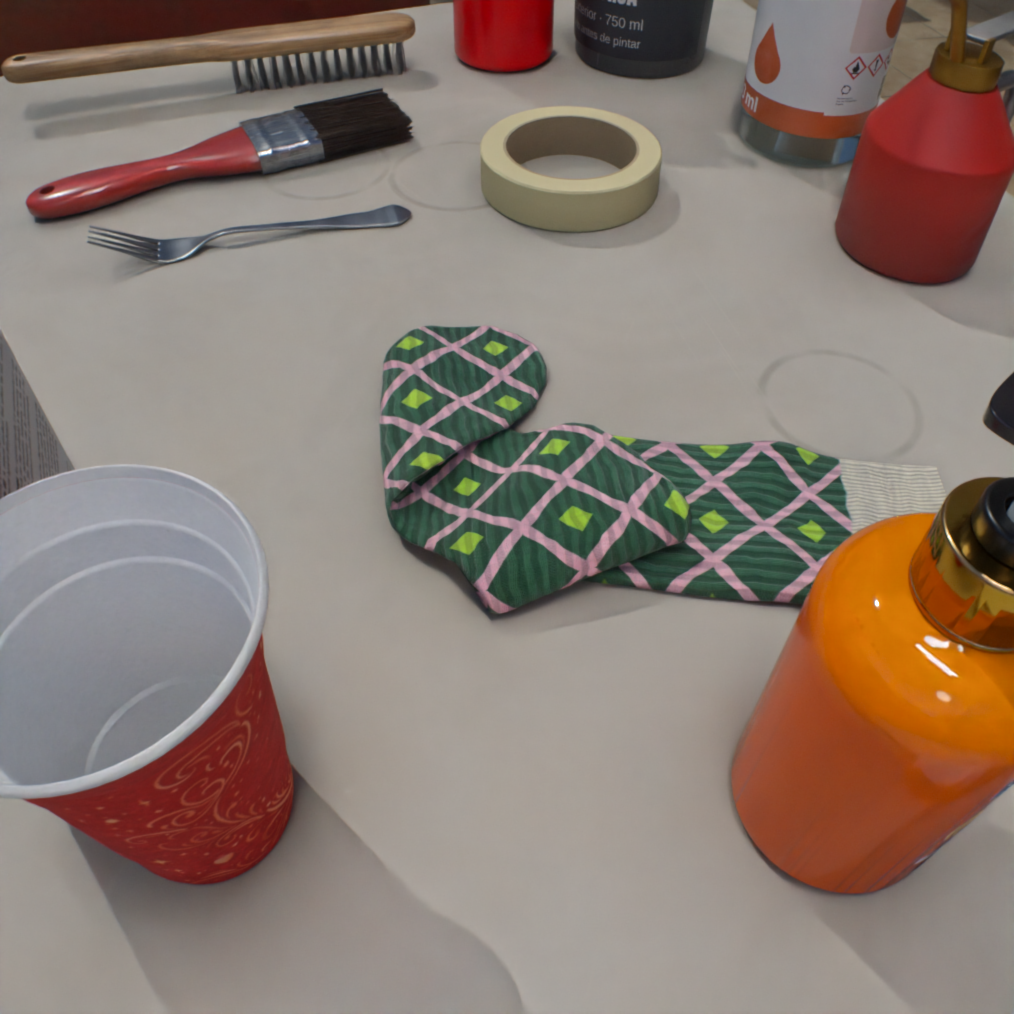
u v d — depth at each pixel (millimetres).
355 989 225
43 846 248
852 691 178
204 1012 220
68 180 466
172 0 1347
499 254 442
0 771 178
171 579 219
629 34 556
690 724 276
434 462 325
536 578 293
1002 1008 220
